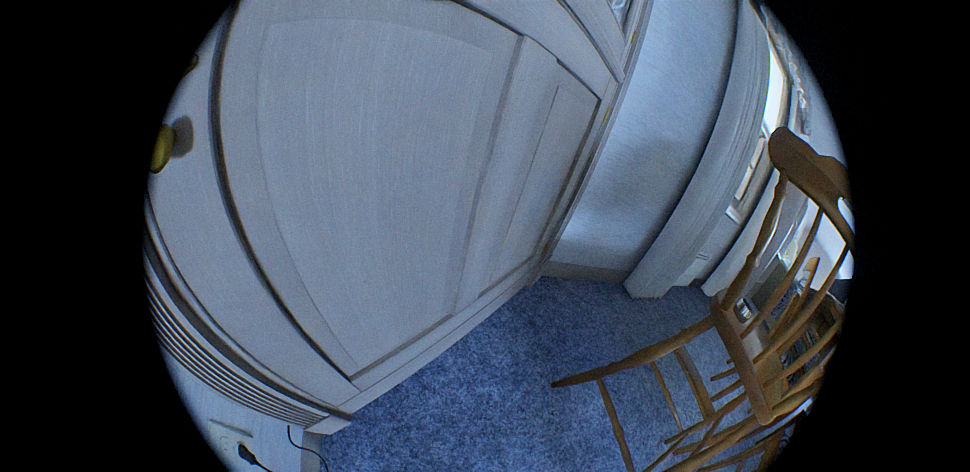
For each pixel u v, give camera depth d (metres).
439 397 0.462
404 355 0.376
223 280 0.064
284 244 0.111
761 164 0.635
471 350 0.604
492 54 0.156
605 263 0.974
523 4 0.126
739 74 0.274
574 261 0.943
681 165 0.657
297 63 0.056
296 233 0.117
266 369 0.114
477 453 0.358
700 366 0.667
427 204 0.219
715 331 0.906
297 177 0.100
